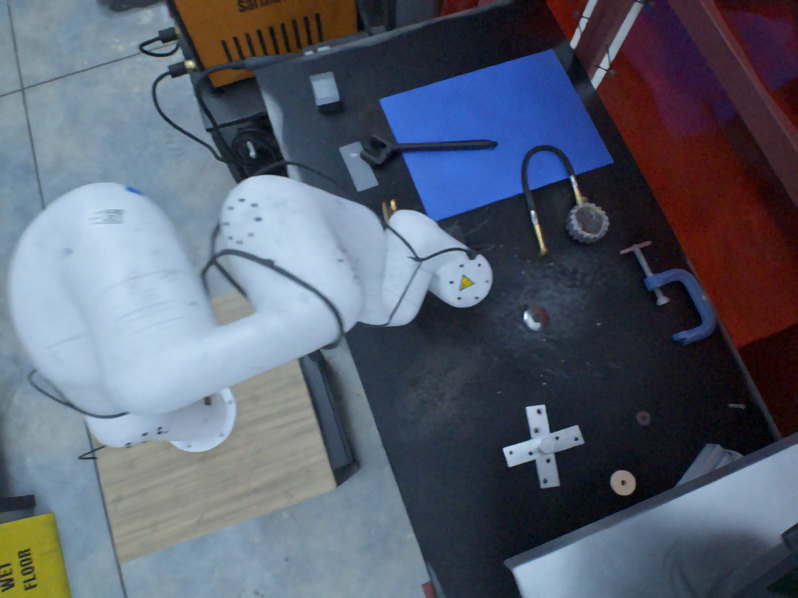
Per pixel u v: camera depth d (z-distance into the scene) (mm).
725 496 403
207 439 861
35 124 1979
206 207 1895
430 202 978
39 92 2018
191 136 1472
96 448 859
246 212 400
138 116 1994
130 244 357
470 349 909
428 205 976
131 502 842
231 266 1836
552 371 901
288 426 879
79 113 1994
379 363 900
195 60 1290
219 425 852
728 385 899
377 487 1648
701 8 759
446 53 1075
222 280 1822
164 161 1943
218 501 845
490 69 1060
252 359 368
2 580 1369
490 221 974
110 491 845
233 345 351
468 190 986
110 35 2095
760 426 881
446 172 995
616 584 385
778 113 706
